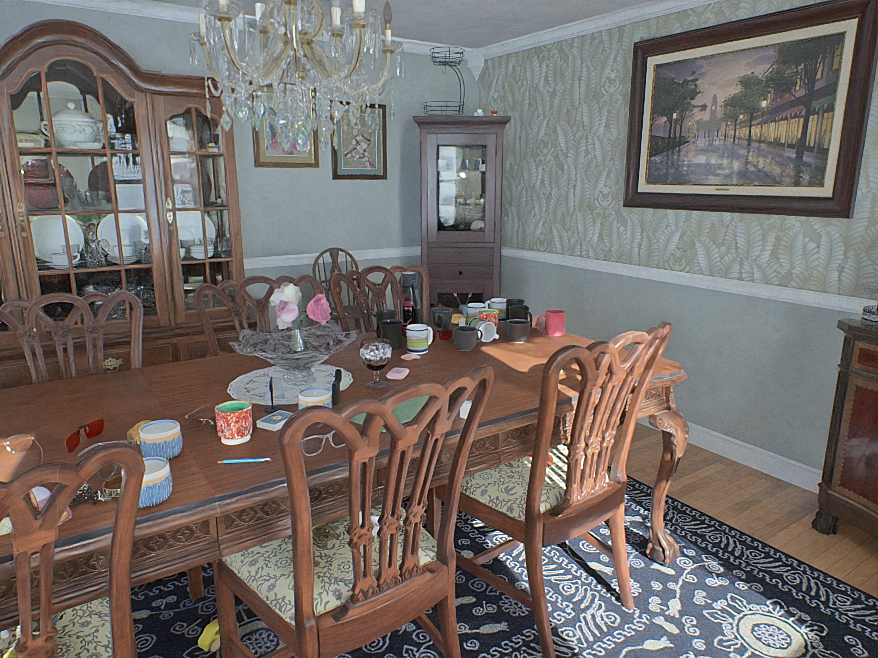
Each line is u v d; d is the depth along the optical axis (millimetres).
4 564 1054
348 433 1180
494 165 3801
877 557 2336
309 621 1342
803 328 2772
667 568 2258
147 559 1212
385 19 3508
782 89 2697
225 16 1448
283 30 3604
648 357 1773
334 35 1844
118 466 1376
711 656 1843
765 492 2816
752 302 2954
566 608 2047
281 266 3892
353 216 4109
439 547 1590
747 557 2325
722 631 1945
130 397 1805
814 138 2616
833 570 2258
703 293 3165
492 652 1856
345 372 2042
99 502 1224
